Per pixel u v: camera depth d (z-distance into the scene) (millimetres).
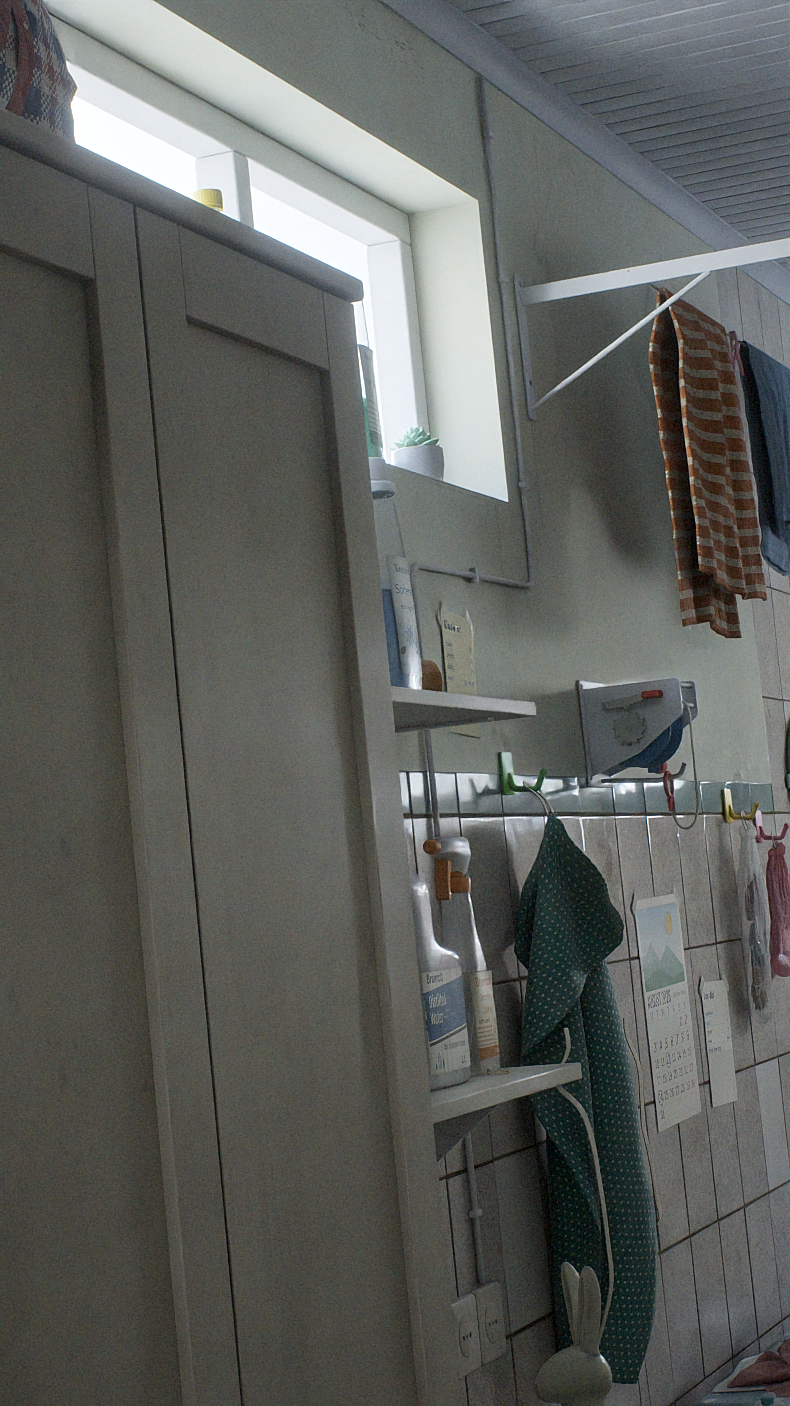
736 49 3712
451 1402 1752
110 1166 1380
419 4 3356
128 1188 1395
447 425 3535
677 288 4457
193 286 1587
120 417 1476
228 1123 1496
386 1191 1714
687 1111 3925
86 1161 1357
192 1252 1436
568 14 3498
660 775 4012
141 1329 1390
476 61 3570
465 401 3527
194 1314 1430
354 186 3392
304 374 1751
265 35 2918
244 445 1647
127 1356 1373
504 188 3646
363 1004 1716
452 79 3495
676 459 3734
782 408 4271
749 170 4356
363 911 1734
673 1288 3760
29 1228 1297
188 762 1503
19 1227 1289
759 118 4061
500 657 3397
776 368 4276
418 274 3559
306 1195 1600
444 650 3204
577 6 3470
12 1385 1266
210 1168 1468
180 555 1526
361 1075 1699
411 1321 1725
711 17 3564
